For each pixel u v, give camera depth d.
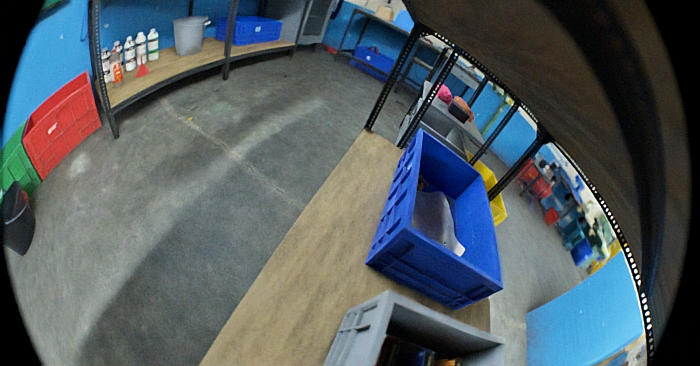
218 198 0.737
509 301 0.945
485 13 0.173
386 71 2.599
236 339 0.331
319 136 1.258
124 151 0.608
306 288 0.480
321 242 0.584
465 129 0.957
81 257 0.252
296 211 0.854
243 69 1.534
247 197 0.799
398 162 1.002
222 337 0.320
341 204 0.706
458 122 0.982
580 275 2.067
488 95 2.596
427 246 0.443
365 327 0.325
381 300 0.326
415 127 1.066
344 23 2.832
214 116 1.023
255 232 0.720
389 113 1.963
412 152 0.847
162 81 0.779
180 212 0.622
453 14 0.285
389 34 2.709
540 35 0.106
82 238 0.288
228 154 0.896
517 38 0.165
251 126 1.086
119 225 0.440
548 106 0.314
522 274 1.184
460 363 0.325
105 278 0.302
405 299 0.323
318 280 0.506
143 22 0.668
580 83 0.097
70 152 0.356
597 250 1.921
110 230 0.403
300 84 1.673
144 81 0.696
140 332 0.295
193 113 0.970
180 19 0.883
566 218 2.797
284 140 1.113
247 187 0.829
